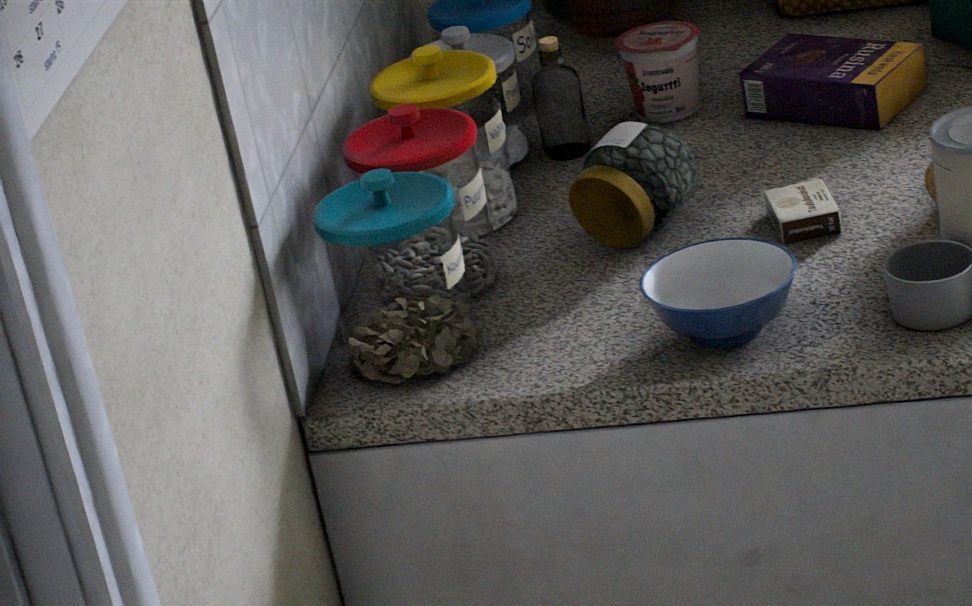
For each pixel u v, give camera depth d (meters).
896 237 1.933
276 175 1.834
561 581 1.882
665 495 1.837
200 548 1.614
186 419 1.611
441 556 1.885
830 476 1.812
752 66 2.163
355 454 1.854
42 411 1.359
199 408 1.638
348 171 2.034
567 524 1.859
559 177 2.134
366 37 2.134
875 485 1.811
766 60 2.169
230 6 1.764
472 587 1.894
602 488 1.841
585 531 1.859
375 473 1.859
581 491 1.844
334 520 1.883
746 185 2.058
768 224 1.989
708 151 2.128
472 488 1.855
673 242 1.990
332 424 1.845
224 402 1.690
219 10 1.739
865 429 1.791
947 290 1.779
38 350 1.348
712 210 2.028
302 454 1.856
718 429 1.806
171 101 1.643
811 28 2.323
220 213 1.721
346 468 1.861
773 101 2.150
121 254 1.524
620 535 1.857
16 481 1.377
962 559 1.830
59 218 1.431
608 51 2.359
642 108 2.194
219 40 1.732
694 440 1.813
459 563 1.886
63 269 1.379
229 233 1.736
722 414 1.800
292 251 1.856
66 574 1.401
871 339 1.802
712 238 1.985
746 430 1.804
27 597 1.409
